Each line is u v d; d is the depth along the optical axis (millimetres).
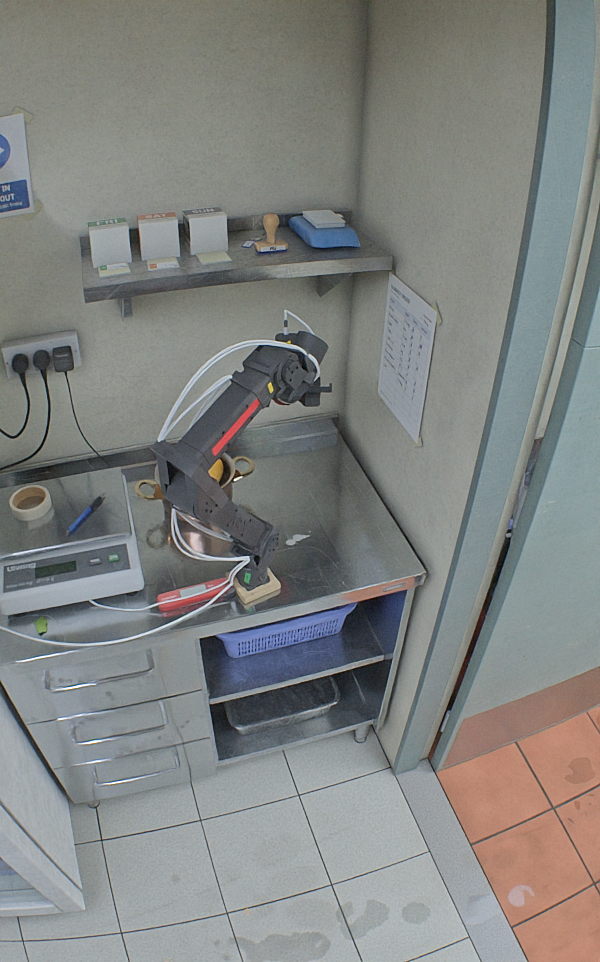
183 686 1388
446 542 1285
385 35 1066
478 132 890
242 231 1326
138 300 1367
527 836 1661
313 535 1433
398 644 1553
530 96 748
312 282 1473
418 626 1496
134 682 1327
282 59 1129
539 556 1262
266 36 1089
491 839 1663
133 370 1468
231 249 1231
